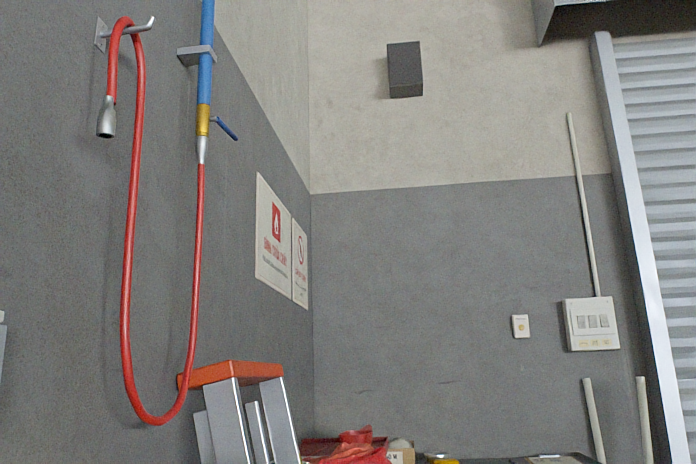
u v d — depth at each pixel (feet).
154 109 2.868
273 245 5.256
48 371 1.885
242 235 4.311
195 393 3.167
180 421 2.935
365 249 7.367
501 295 6.989
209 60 3.208
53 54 2.026
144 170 2.712
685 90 7.359
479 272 7.101
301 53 7.702
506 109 7.667
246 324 4.261
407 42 7.750
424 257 7.241
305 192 7.306
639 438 6.350
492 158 7.497
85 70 2.236
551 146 7.442
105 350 2.255
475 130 7.638
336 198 7.613
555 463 5.817
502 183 7.385
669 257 6.750
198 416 2.905
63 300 1.998
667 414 6.104
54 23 2.042
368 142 7.783
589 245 6.957
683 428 6.045
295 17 7.394
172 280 2.958
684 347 6.414
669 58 7.512
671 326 6.491
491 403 6.655
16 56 1.820
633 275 6.763
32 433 1.780
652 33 7.714
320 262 7.394
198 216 2.953
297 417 5.887
